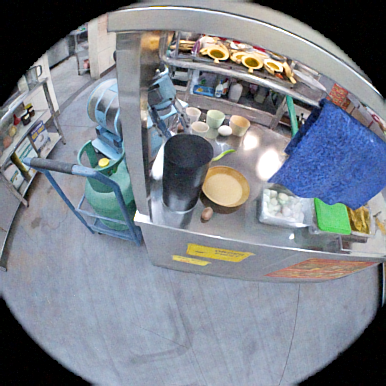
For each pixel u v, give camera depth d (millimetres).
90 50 1906
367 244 571
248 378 863
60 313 927
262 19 90
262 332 1084
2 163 864
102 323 975
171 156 456
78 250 1198
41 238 1168
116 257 1232
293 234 551
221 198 571
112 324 988
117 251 1254
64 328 874
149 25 108
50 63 2627
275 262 705
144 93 206
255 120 2179
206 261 806
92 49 1895
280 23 88
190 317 1104
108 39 1989
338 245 554
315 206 532
